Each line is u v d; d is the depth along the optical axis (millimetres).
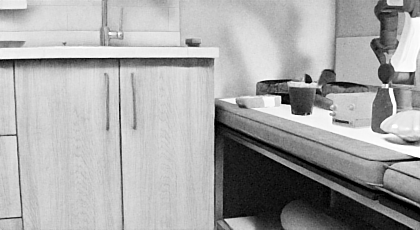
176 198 1509
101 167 1425
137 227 1484
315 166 1038
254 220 1835
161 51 1409
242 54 2037
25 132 1345
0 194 1346
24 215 1375
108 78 1361
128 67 1408
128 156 1445
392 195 784
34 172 1367
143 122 1445
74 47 1376
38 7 1759
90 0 1813
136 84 1422
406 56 1349
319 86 1961
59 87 1357
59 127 1372
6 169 1342
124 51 1377
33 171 1366
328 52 2160
